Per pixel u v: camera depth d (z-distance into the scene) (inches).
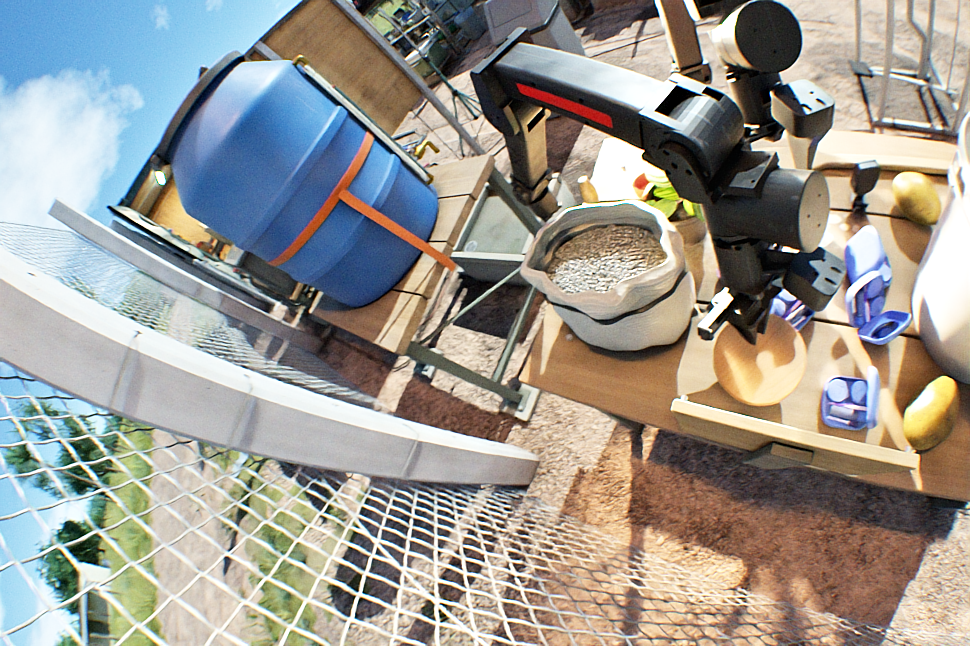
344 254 33.16
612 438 42.51
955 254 5.33
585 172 66.82
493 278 66.66
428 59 78.16
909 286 9.88
